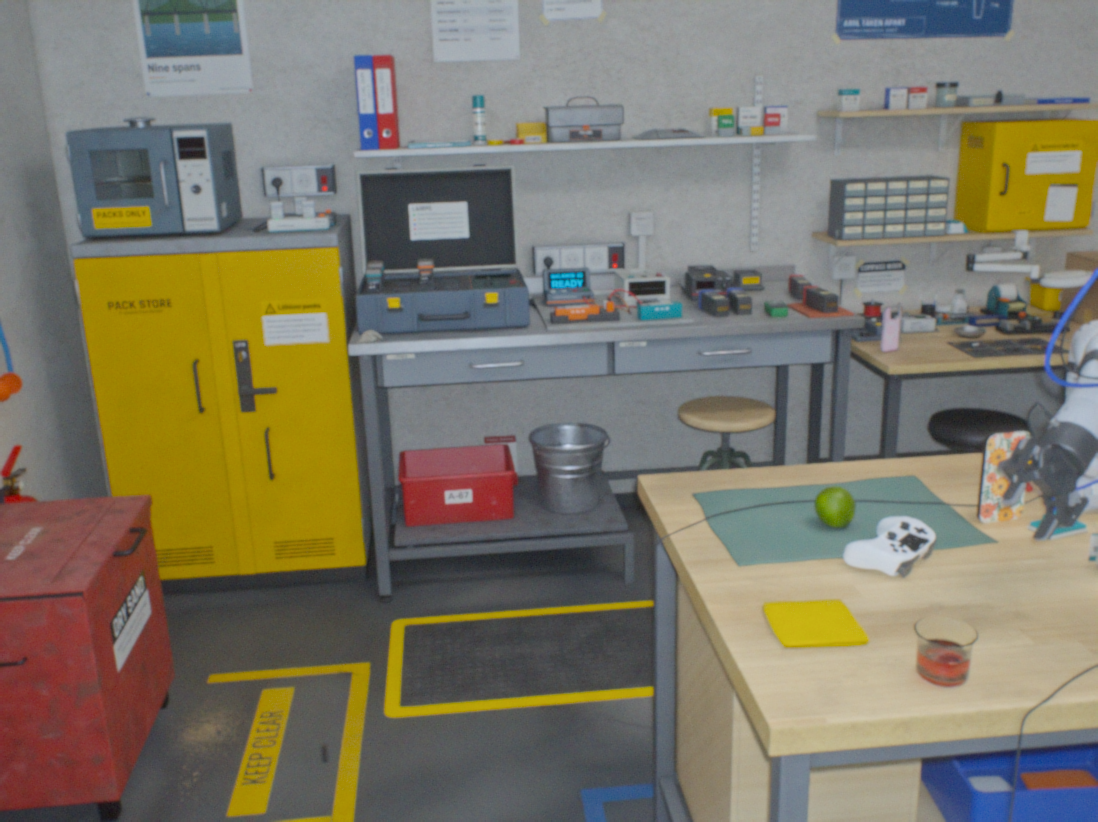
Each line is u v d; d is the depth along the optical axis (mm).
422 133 3696
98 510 2701
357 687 2996
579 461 3579
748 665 1445
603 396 4049
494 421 4035
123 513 2676
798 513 1940
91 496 3784
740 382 4089
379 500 3376
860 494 2019
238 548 3487
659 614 2168
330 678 3047
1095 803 1933
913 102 3700
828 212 3806
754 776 1803
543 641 3206
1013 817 1938
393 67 3492
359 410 3642
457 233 3637
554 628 3280
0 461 3047
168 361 3287
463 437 4041
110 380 3286
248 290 3247
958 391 4193
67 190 3633
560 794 2517
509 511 3616
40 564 2396
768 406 3619
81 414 3731
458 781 2576
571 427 3807
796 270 3979
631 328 3277
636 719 2804
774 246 3943
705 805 2019
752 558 1760
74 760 2393
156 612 2813
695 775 2094
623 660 3087
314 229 3280
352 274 3678
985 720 1330
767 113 3609
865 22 3735
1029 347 3443
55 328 3532
